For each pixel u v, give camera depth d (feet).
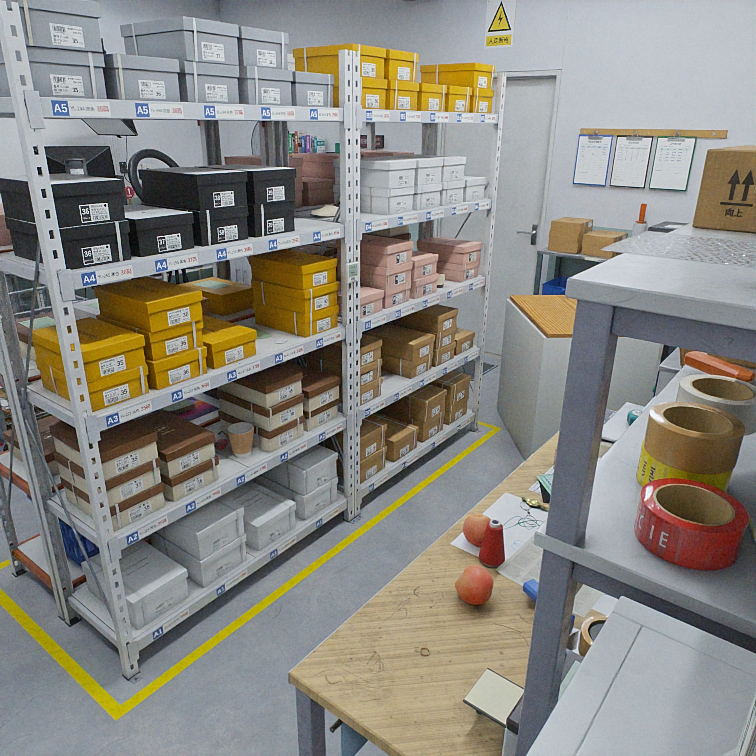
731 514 2.233
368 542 9.226
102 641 7.425
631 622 1.990
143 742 6.224
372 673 3.835
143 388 6.315
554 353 10.401
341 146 7.648
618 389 10.721
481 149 15.292
